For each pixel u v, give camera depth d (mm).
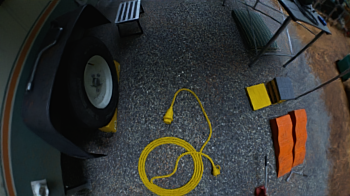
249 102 1020
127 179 836
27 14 278
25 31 297
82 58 561
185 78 1101
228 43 1226
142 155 903
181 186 820
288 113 965
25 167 252
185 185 811
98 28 1364
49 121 310
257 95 1003
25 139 301
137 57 1184
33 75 337
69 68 482
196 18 1353
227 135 938
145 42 1242
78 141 927
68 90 477
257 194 729
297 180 733
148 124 981
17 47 269
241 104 1016
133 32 1299
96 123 671
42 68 363
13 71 263
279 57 1178
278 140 833
